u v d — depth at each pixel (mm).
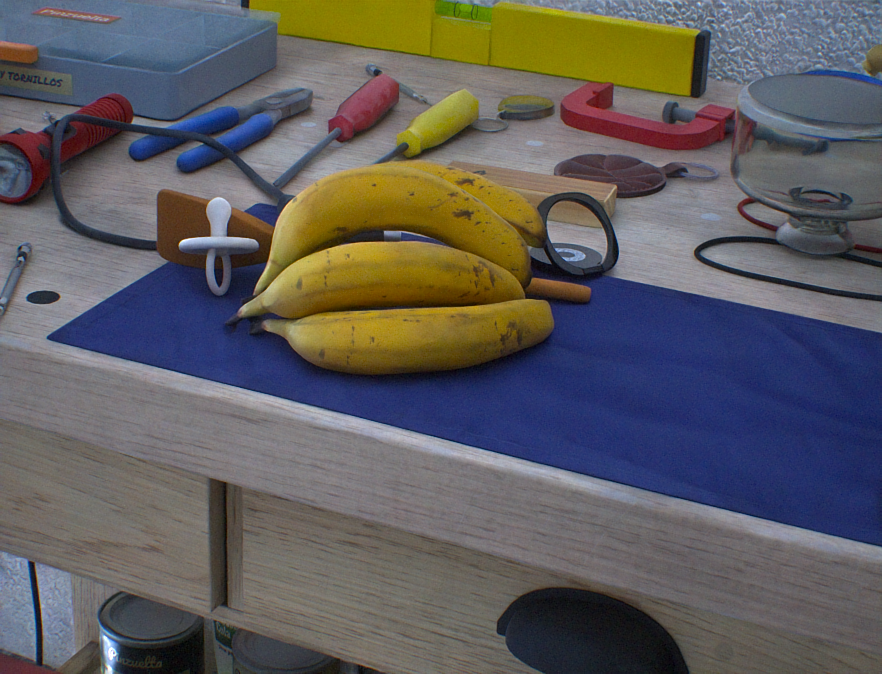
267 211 1120
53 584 1988
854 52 1400
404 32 1465
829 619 786
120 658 1600
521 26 1423
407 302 916
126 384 910
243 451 892
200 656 1634
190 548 1006
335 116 1256
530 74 1430
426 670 965
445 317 897
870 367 943
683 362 940
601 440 855
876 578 769
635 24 1392
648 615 893
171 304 983
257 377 904
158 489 1001
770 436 865
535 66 1431
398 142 1225
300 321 915
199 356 923
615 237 1054
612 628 889
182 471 989
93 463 1015
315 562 971
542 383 910
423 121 1233
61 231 1079
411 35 1464
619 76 1406
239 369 911
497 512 841
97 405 923
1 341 937
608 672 884
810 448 855
